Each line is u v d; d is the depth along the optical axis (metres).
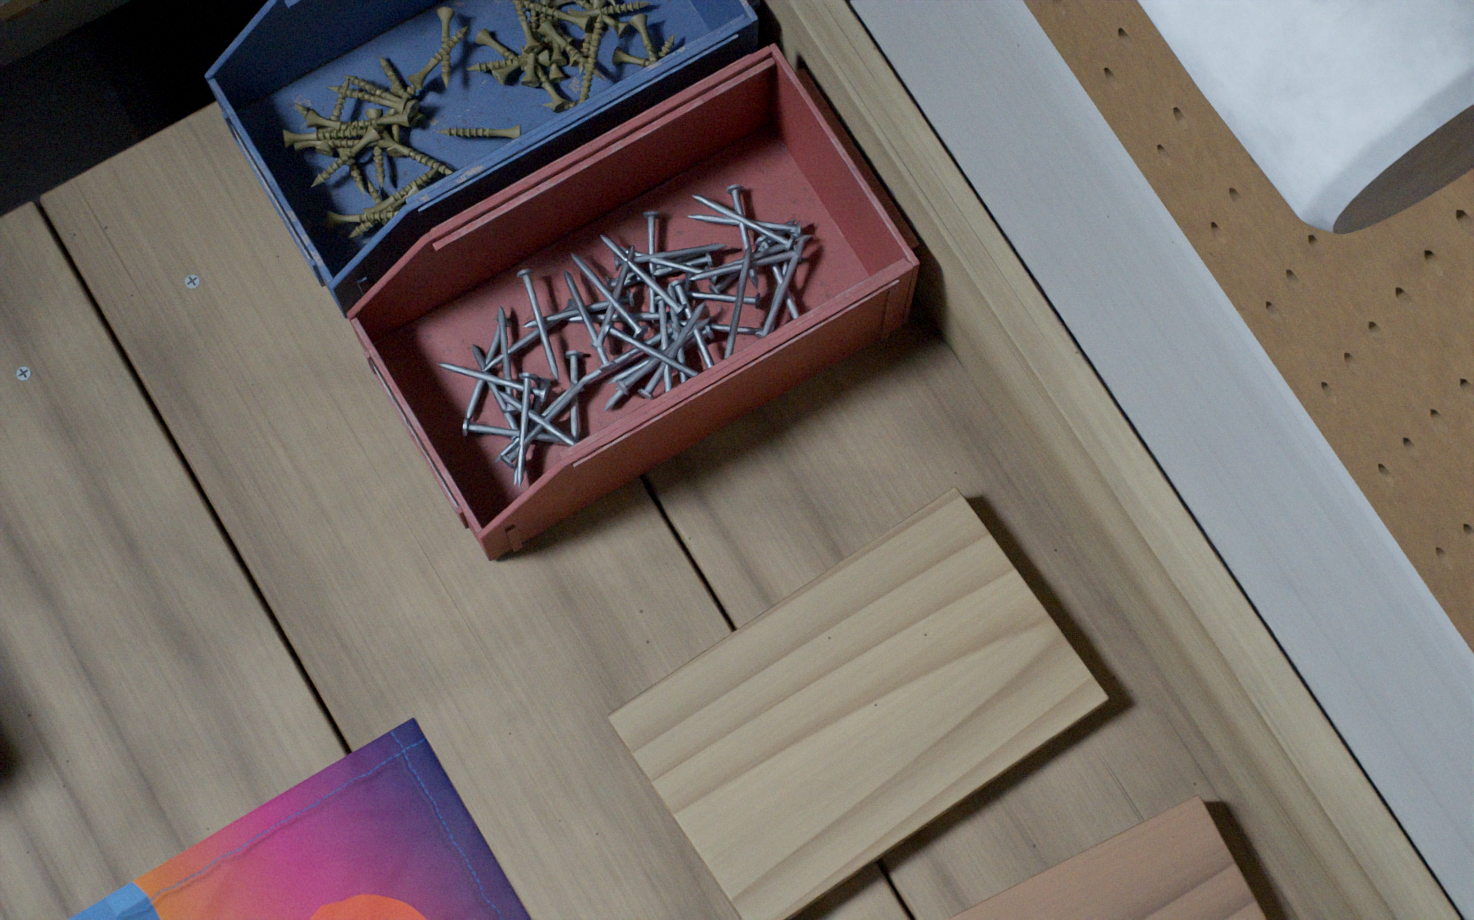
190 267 1.027
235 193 1.035
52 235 1.032
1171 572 0.903
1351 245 0.595
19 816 0.969
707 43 0.972
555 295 1.020
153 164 1.039
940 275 0.971
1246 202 0.640
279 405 1.012
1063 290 0.913
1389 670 0.811
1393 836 0.879
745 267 1.003
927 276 0.990
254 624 0.989
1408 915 0.872
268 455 1.006
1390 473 0.649
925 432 1.010
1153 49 0.642
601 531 0.999
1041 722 0.960
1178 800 0.972
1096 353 0.917
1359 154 0.378
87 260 1.028
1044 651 0.968
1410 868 0.876
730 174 1.034
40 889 0.961
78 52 1.442
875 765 0.956
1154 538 0.907
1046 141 0.842
